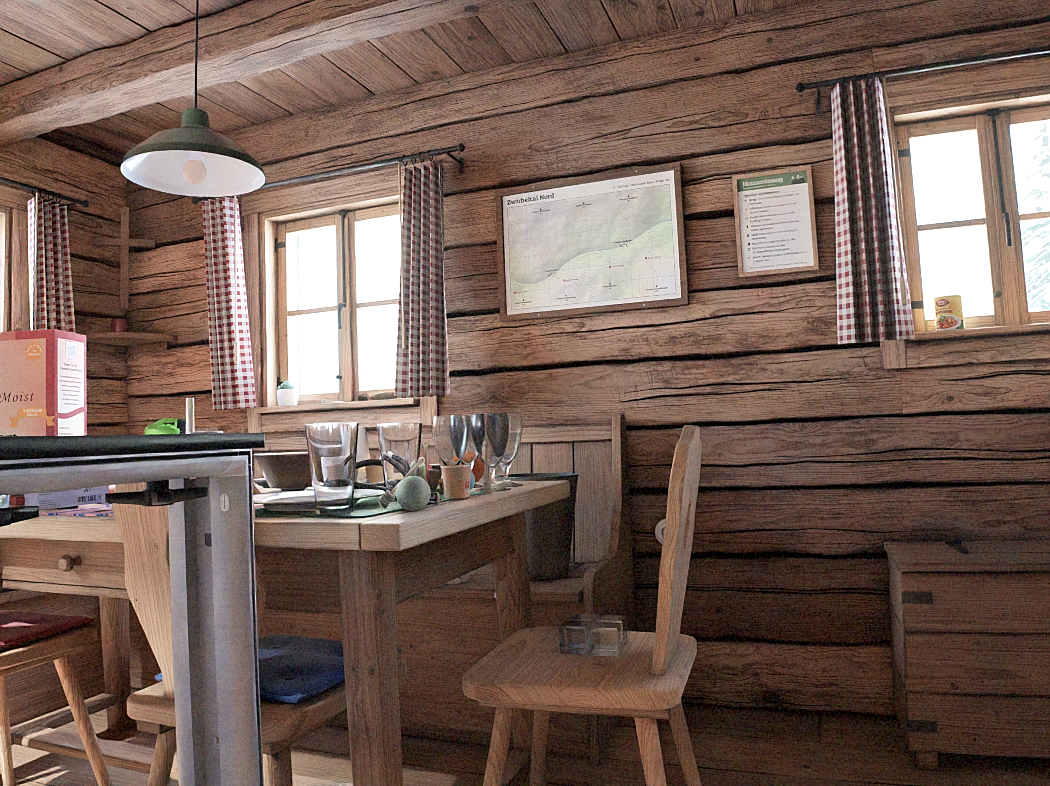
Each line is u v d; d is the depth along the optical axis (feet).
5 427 5.624
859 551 7.194
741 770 6.134
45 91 8.051
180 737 2.401
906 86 7.121
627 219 8.079
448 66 8.658
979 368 6.874
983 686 5.748
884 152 6.742
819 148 7.444
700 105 7.874
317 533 3.781
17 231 9.041
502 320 8.498
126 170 5.893
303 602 4.175
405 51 8.268
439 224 8.603
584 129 8.319
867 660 7.093
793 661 7.338
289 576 4.215
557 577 7.060
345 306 9.522
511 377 8.515
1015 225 6.980
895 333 6.834
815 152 7.456
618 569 7.324
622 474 7.702
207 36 7.235
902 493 7.067
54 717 6.767
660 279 7.928
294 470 6.027
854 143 6.841
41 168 9.466
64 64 7.953
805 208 7.440
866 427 7.202
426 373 8.370
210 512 2.454
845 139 6.978
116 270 10.529
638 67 8.132
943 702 5.844
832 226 7.379
